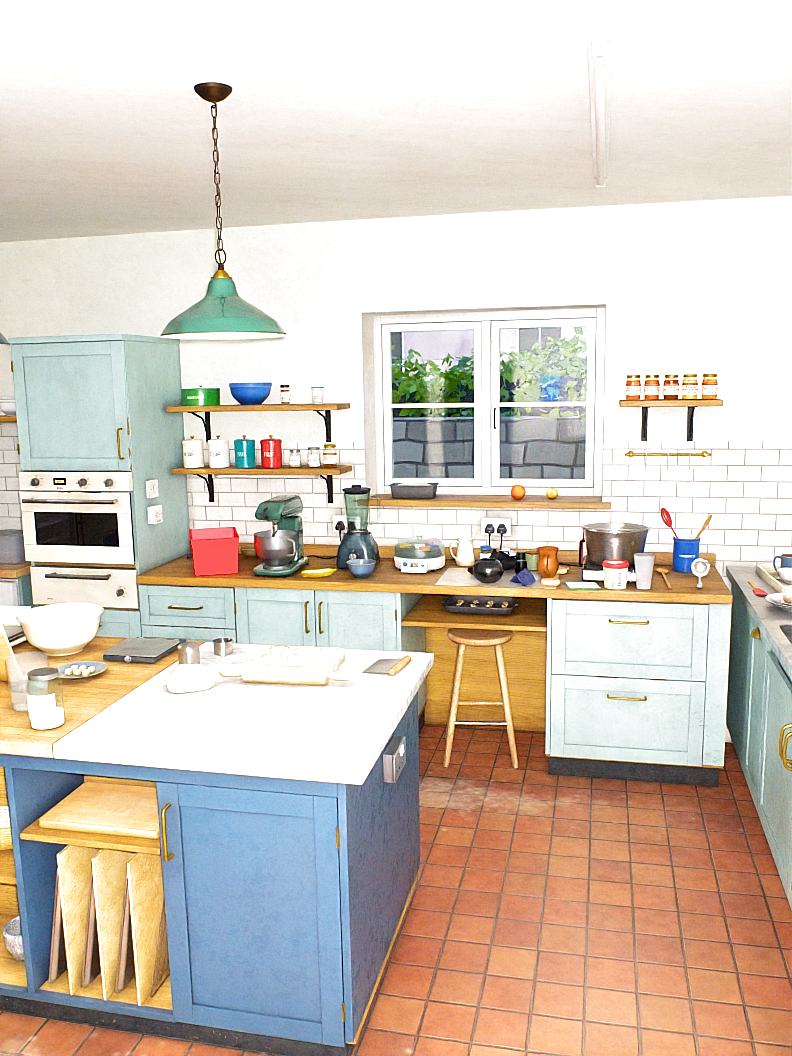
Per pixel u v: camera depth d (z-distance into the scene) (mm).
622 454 4387
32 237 4791
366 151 3143
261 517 4248
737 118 2799
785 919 3024
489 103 2615
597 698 4009
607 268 4260
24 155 3089
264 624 4307
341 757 2222
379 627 4180
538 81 2425
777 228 4069
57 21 1955
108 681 2823
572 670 4006
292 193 3823
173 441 4750
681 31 2080
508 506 4517
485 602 4453
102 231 4659
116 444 4322
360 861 2351
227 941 2356
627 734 4006
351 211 4257
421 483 4703
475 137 2985
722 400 4036
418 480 4875
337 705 2580
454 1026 2555
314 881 2268
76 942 2529
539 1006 2630
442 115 2728
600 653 3972
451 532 4640
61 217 4245
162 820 2284
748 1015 2570
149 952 2512
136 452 4373
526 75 2376
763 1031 2504
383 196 3923
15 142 2921
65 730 2425
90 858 2595
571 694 4032
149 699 2655
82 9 1896
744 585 3950
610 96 2565
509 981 2744
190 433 4867
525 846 3543
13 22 1953
